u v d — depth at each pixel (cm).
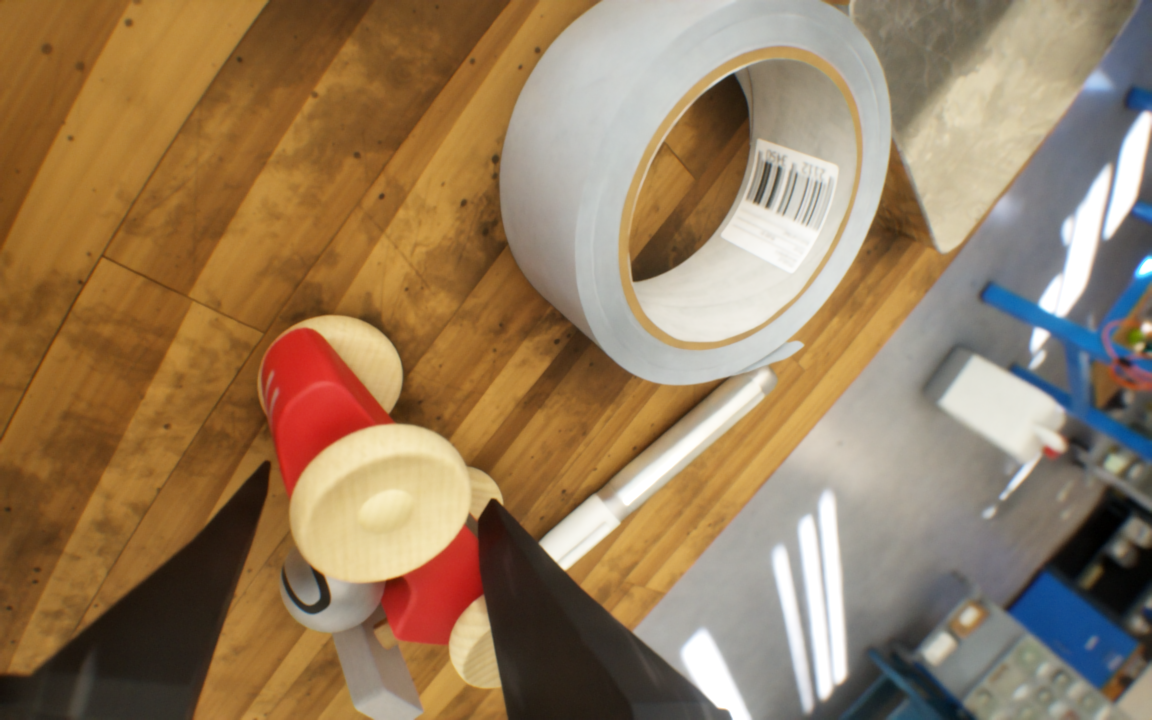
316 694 25.7
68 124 12.6
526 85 16.9
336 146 15.6
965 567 404.9
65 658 8.2
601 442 26.1
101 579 18.4
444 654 28.4
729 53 14.3
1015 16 24.9
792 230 20.7
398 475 13.6
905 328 204.4
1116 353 182.8
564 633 14.0
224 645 22.0
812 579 275.1
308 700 25.7
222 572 11.2
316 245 16.6
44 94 12.1
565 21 16.7
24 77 11.7
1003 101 27.3
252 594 21.5
